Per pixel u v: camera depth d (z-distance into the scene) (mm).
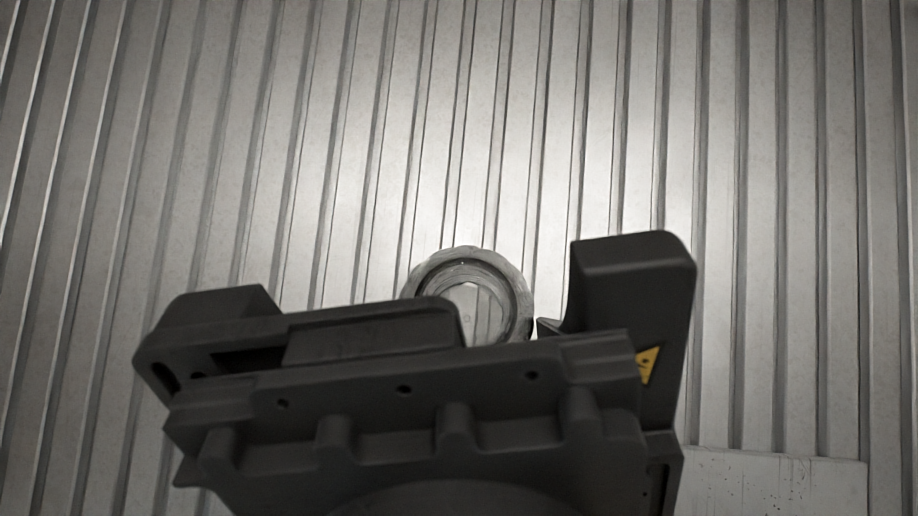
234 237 392
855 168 390
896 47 410
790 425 365
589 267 92
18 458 372
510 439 84
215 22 417
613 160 407
